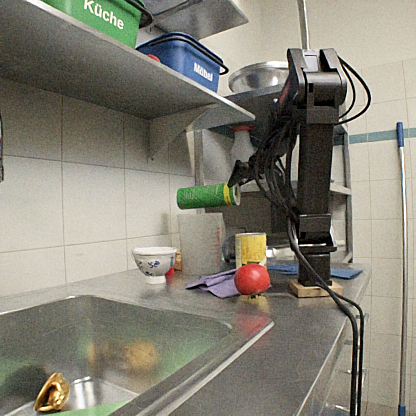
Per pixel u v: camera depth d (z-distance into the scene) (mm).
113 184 852
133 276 797
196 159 1169
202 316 472
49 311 553
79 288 659
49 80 629
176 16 952
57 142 710
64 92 701
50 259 687
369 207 1548
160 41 770
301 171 567
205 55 844
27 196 647
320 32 1665
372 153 1535
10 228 613
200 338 469
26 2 382
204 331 466
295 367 301
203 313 483
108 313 584
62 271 711
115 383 566
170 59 785
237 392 263
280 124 765
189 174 1152
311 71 548
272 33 1823
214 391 266
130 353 548
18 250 626
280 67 1067
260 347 355
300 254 534
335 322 417
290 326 416
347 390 728
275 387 267
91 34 471
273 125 770
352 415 410
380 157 1514
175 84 695
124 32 615
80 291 633
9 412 468
